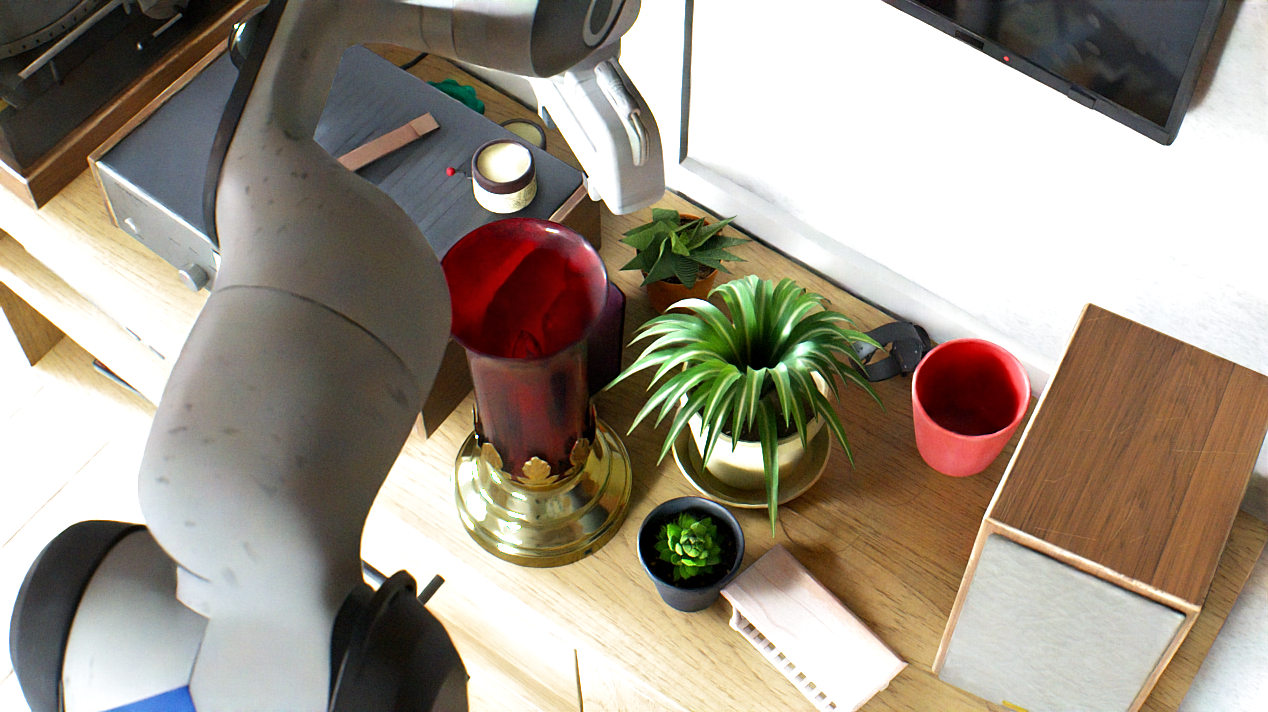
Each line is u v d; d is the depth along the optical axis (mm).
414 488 1422
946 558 1463
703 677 1351
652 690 1337
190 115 1511
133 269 1518
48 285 1752
